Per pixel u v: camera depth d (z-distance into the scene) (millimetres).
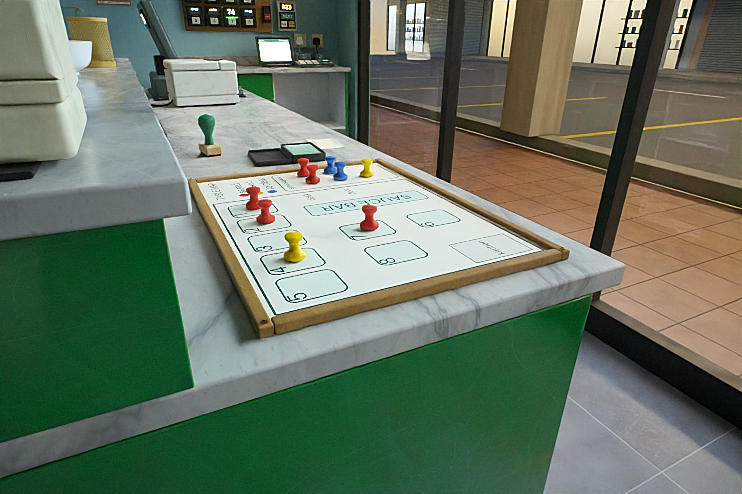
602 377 1608
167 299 267
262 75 2947
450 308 391
